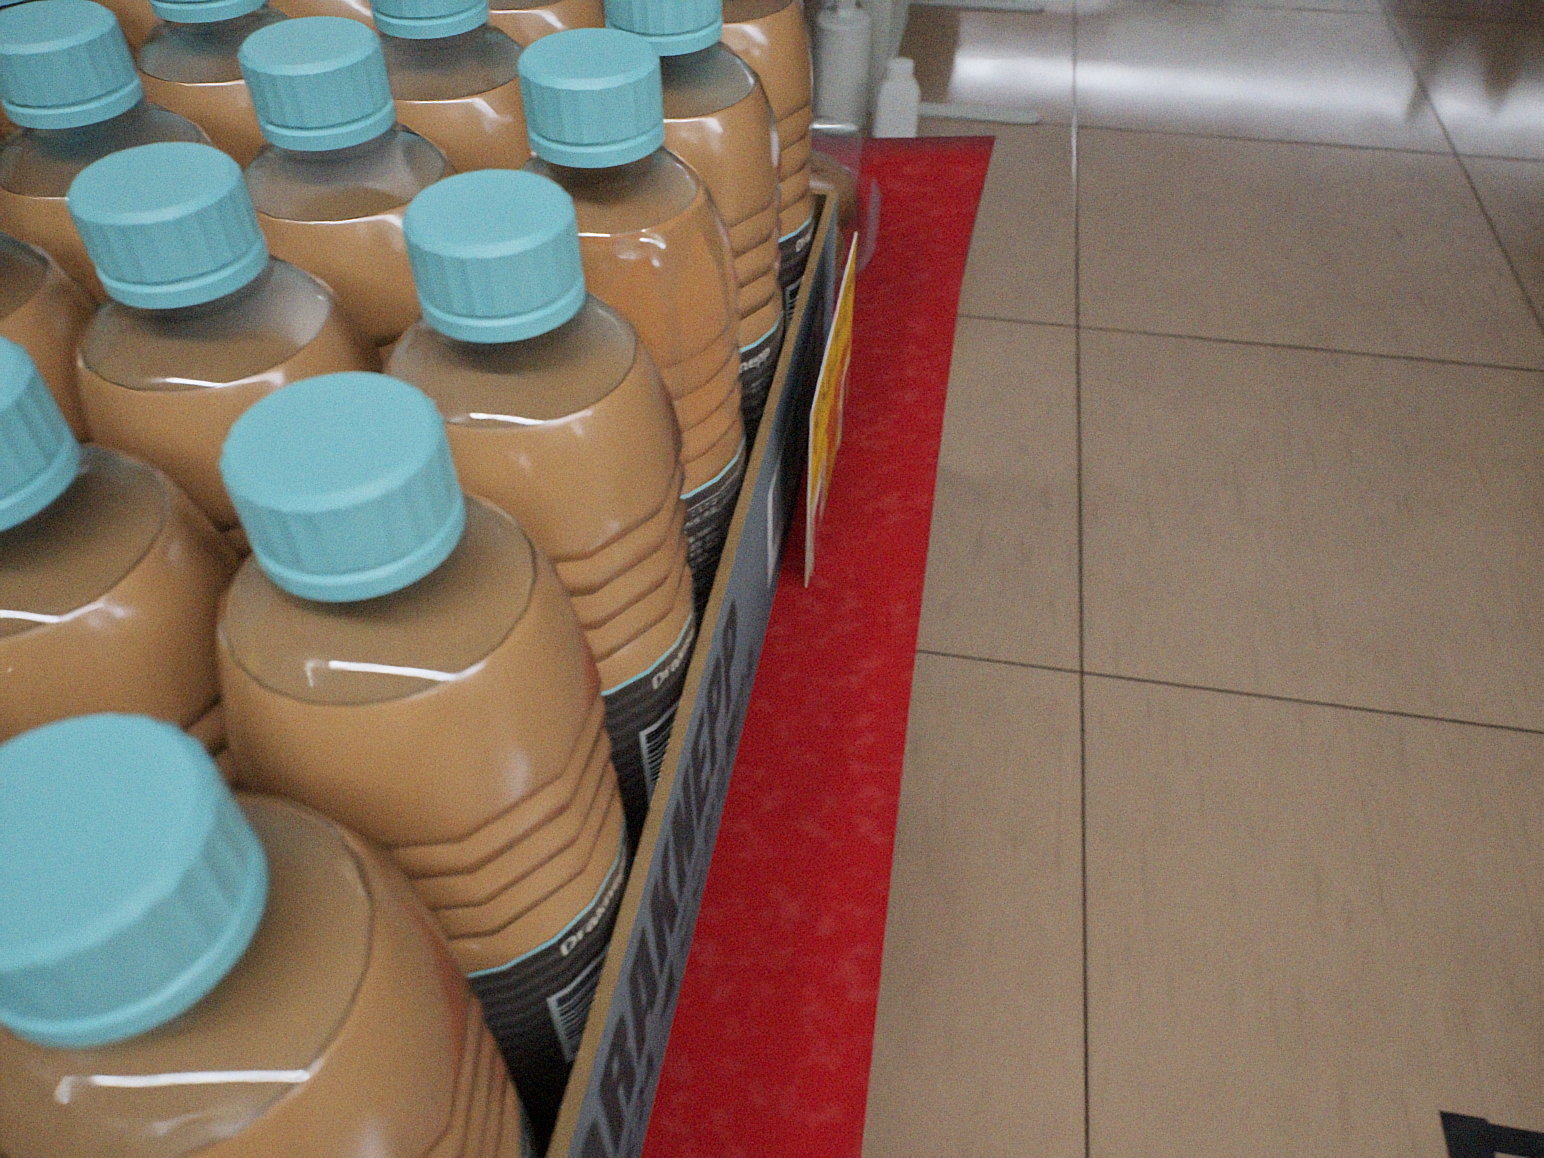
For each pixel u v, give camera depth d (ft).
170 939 0.405
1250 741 3.542
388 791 0.603
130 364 0.777
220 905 0.424
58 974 0.383
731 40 1.189
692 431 1.012
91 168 0.745
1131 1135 2.750
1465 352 4.946
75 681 0.631
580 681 0.674
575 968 0.790
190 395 0.756
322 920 0.497
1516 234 5.622
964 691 3.679
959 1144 2.737
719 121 1.044
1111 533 4.179
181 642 0.669
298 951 0.487
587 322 0.810
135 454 0.714
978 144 2.048
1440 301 5.218
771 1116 0.937
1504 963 3.046
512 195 0.719
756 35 1.195
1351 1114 2.782
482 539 0.659
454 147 1.078
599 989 0.762
